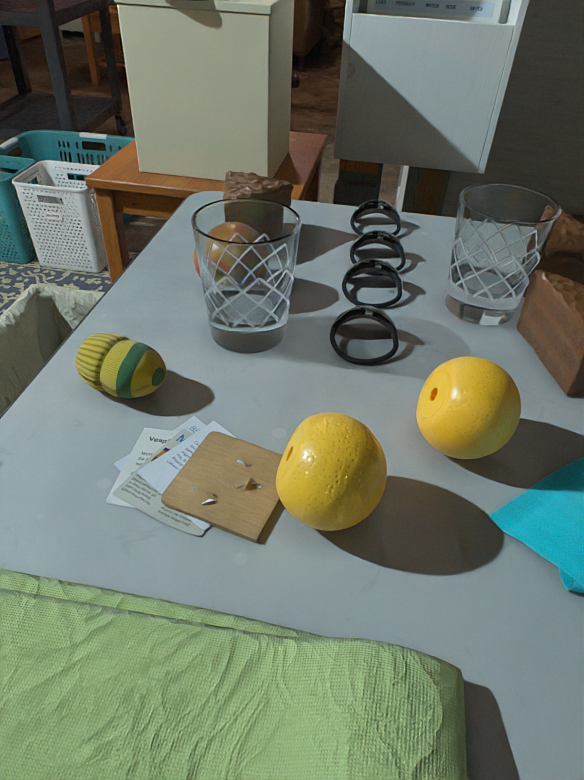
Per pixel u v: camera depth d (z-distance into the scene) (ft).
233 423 1.460
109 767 0.832
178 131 2.929
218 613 1.059
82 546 1.169
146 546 1.175
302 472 1.083
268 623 1.050
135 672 0.950
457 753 0.835
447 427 1.270
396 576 1.146
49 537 1.182
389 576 1.145
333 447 1.084
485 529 1.242
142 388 1.448
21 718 0.880
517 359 1.720
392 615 1.082
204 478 1.290
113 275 3.408
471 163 3.302
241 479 1.287
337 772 0.789
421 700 0.881
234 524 1.207
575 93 3.642
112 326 1.764
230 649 0.993
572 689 0.992
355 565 1.161
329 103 13.212
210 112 2.841
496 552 1.198
